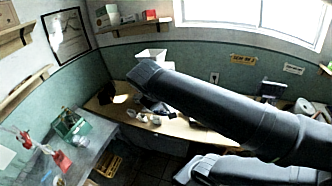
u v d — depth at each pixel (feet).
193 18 2.298
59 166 1.256
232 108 0.363
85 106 3.082
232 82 2.832
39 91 1.625
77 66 2.724
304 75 1.742
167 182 3.214
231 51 2.271
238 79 2.705
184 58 2.800
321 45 0.983
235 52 2.251
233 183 0.605
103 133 2.150
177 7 2.056
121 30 2.609
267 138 0.262
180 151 3.260
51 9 1.181
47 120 1.858
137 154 3.688
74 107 2.762
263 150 0.274
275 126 0.262
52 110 2.042
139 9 2.120
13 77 0.844
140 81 0.669
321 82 1.482
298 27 1.250
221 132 0.413
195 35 2.288
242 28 1.948
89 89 3.336
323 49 0.993
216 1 1.817
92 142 1.942
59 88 2.244
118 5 2.103
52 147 1.644
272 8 1.318
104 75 3.906
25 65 1.113
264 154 0.276
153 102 1.067
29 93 1.312
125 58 3.362
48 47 1.629
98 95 3.417
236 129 0.337
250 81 2.609
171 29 2.338
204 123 0.469
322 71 1.282
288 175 0.252
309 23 0.981
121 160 3.423
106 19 1.999
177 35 2.410
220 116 0.375
